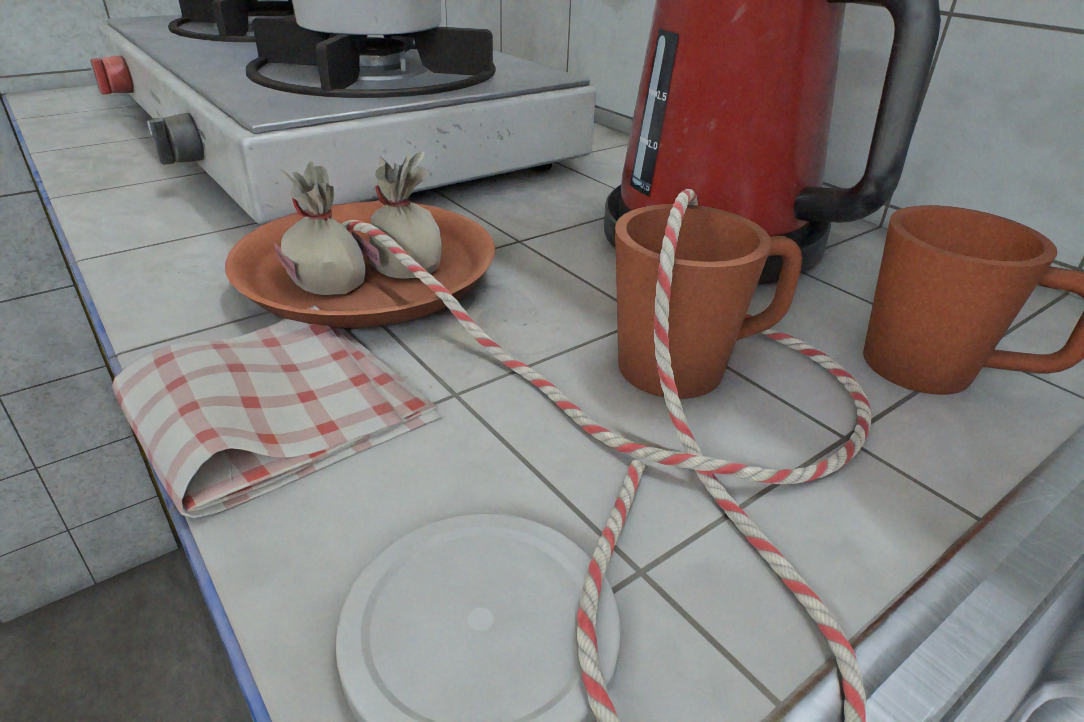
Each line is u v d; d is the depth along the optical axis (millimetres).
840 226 606
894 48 403
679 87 463
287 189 526
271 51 669
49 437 1131
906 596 277
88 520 1240
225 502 310
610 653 244
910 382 399
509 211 612
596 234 576
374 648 245
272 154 507
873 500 326
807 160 480
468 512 312
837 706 238
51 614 1253
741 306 358
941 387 395
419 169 466
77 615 1253
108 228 556
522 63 710
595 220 603
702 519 313
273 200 523
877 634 262
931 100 542
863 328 460
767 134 458
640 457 336
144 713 1109
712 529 308
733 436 363
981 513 321
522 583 270
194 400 333
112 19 861
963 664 254
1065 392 405
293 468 322
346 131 533
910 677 249
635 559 293
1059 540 306
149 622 1245
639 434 362
